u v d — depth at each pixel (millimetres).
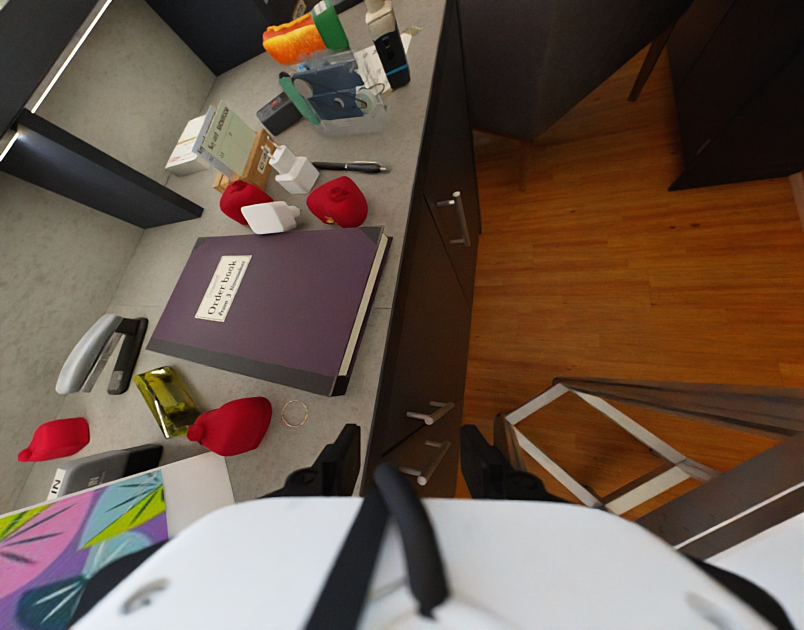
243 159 364
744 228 834
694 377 772
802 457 141
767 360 728
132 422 332
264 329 263
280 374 238
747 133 708
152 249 454
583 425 833
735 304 787
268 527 50
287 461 235
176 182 501
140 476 211
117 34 442
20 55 245
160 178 508
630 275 909
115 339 358
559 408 870
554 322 952
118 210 425
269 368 245
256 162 368
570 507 55
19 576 151
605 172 1047
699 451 724
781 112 648
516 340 981
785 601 111
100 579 57
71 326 413
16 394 369
